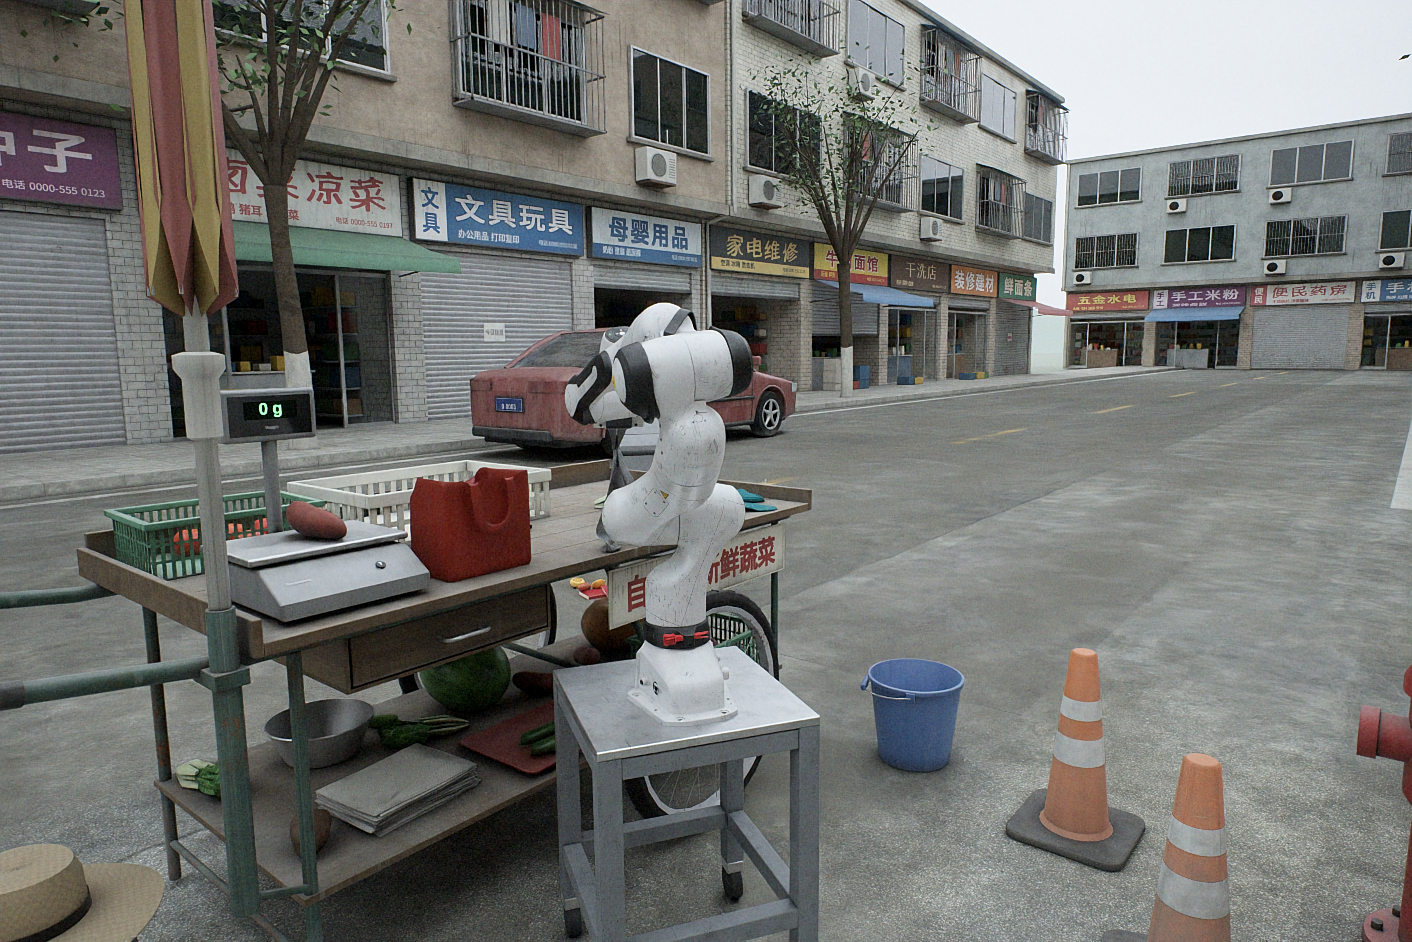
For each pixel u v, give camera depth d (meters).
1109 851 2.037
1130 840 2.081
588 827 2.204
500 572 1.790
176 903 1.916
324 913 1.877
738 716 1.508
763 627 2.312
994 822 2.207
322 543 1.589
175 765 2.560
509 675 2.309
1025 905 1.878
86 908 1.467
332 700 2.169
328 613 1.518
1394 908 1.786
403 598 1.607
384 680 1.642
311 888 1.526
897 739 2.466
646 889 1.948
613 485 1.994
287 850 1.669
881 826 2.194
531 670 2.599
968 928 1.806
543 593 1.926
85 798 2.375
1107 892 1.920
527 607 1.894
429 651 1.711
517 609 1.873
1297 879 1.959
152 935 1.811
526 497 1.835
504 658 2.304
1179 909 1.550
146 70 1.191
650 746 1.405
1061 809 2.112
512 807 2.304
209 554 1.318
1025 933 1.789
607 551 1.952
